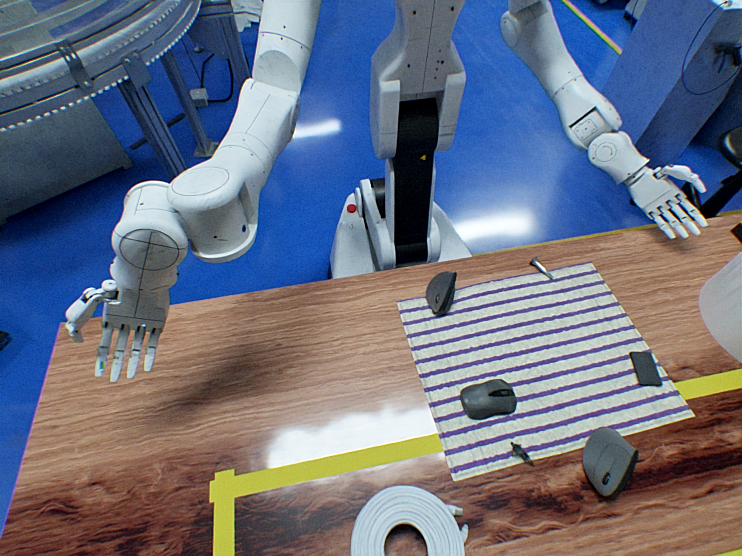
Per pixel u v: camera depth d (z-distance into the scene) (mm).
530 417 728
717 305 800
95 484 680
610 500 654
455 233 1531
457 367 784
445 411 737
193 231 470
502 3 3470
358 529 591
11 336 1734
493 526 637
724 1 1601
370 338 825
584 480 671
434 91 954
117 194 2217
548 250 945
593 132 914
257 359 803
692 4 1698
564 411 733
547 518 642
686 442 702
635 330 823
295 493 668
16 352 1691
